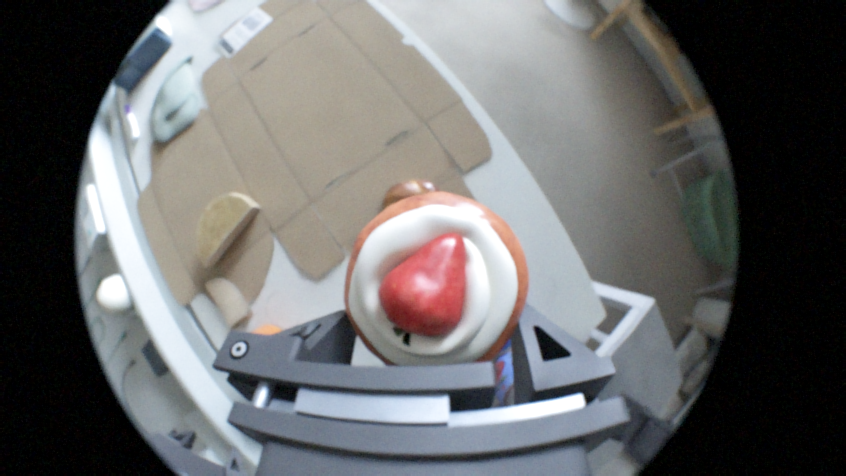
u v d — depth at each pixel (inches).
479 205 4.34
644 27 31.98
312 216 16.31
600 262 45.83
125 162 16.25
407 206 4.41
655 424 12.12
